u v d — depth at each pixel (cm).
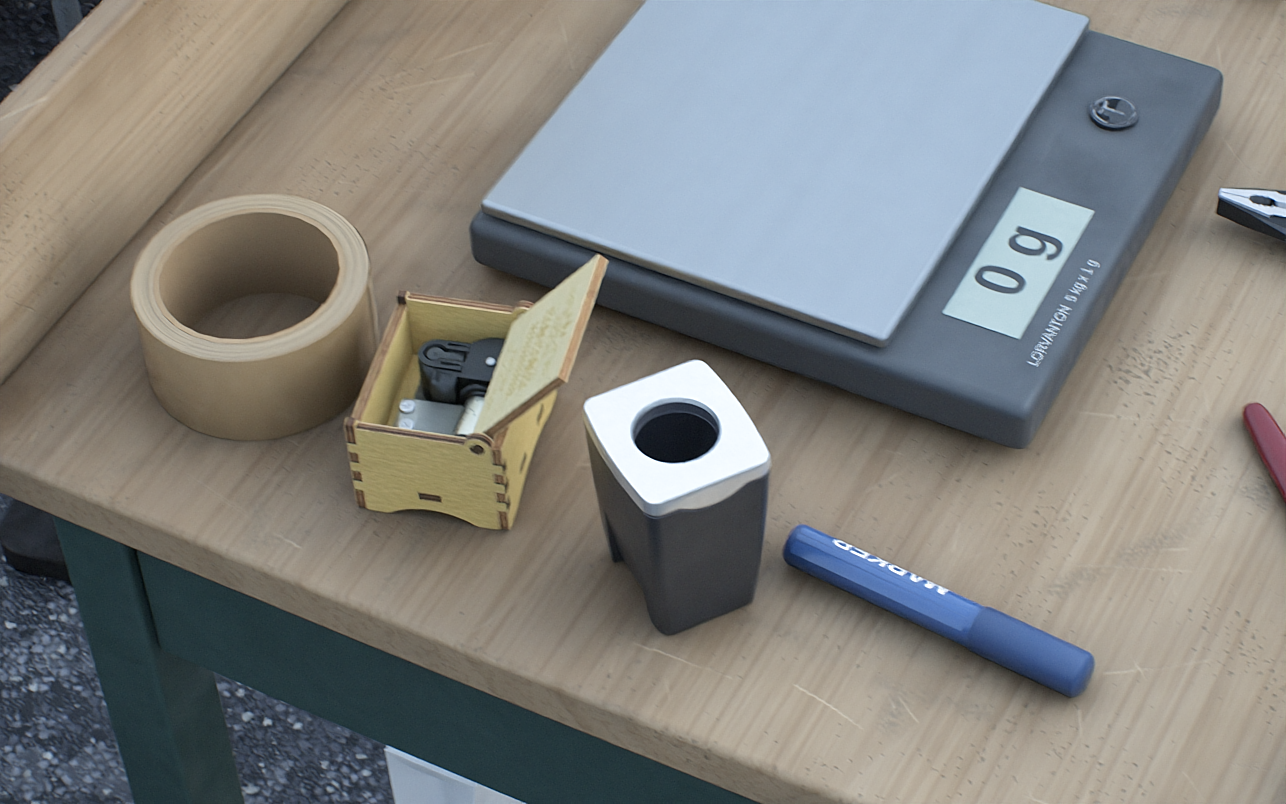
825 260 119.4
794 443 118.1
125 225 126.6
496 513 114.6
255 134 132.4
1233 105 131.7
